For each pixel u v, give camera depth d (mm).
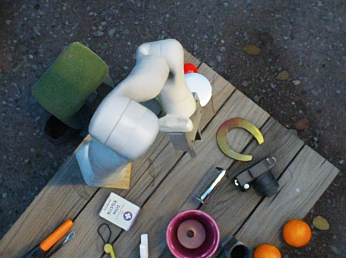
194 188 1648
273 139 1670
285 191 1648
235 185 1650
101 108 924
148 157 1661
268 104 2480
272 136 1671
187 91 1300
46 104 2012
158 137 1670
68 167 1656
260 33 2523
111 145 938
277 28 2530
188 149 1363
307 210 1640
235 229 1632
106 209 1621
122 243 1625
